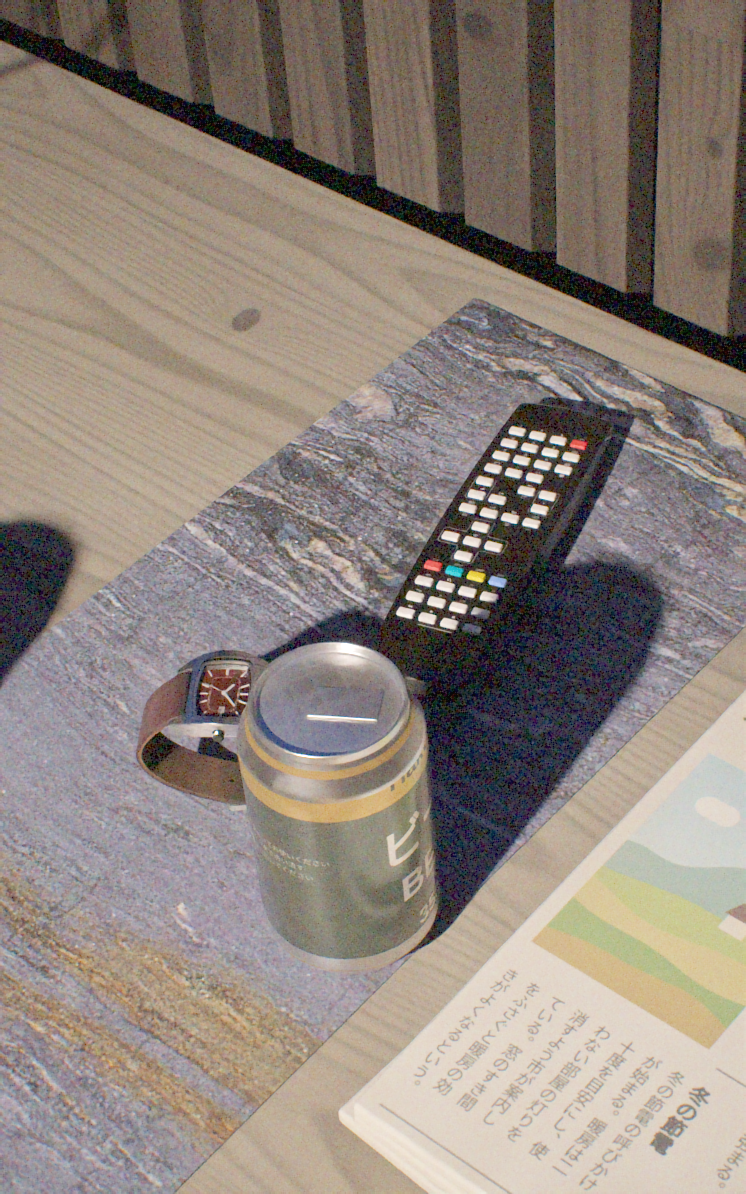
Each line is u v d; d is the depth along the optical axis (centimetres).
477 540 97.6
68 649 97.8
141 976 85.3
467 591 95.3
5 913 87.8
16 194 122.7
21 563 102.0
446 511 99.4
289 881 80.5
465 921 86.2
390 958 83.4
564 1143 76.8
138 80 138.1
